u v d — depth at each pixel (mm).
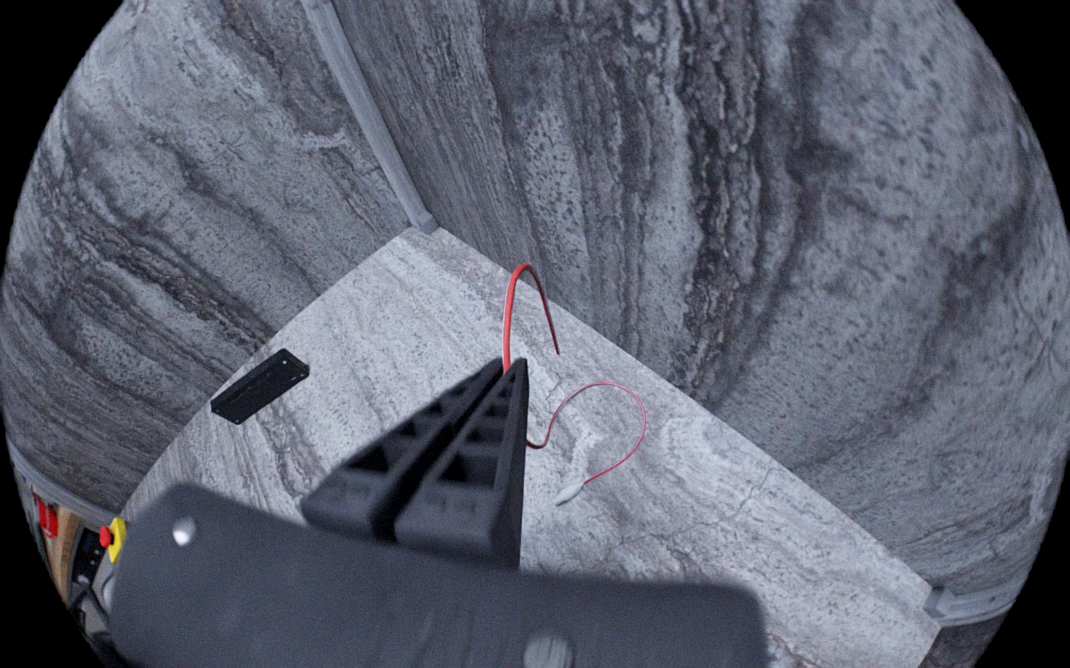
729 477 334
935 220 101
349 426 438
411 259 592
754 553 290
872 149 108
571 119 233
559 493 351
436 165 453
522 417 108
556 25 178
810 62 103
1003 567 99
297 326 559
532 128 269
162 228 333
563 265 397
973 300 100
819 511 295
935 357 135
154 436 442
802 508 301
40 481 194
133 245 307
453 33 239
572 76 203
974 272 94
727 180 181
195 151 319
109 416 355
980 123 54
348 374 484
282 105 373
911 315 137
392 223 615
